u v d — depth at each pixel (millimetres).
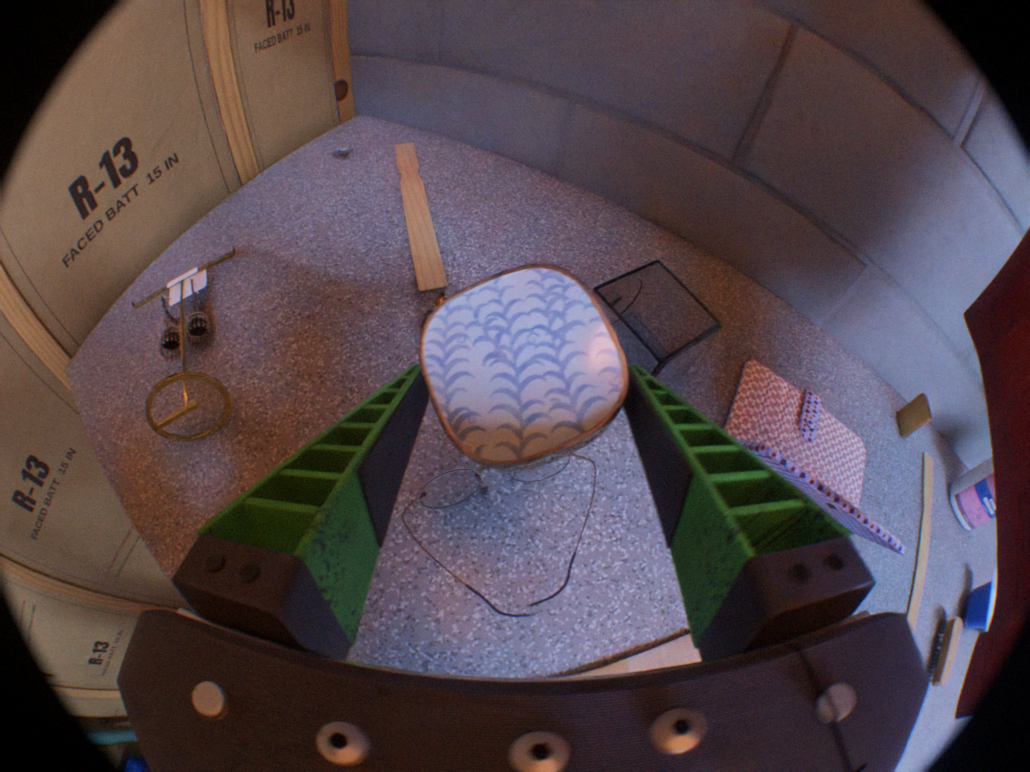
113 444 262
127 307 339
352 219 429
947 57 97
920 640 238
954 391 340
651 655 246
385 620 246
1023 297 109
